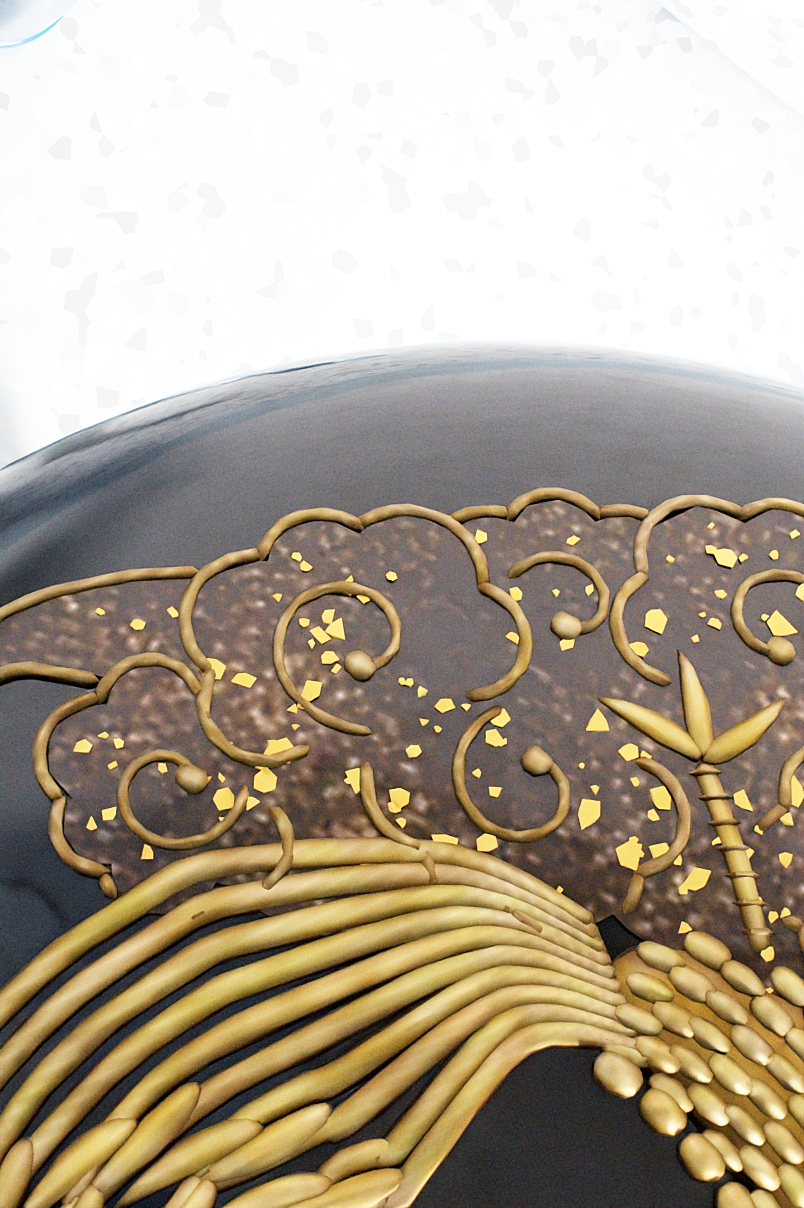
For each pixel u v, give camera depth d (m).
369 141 0.272
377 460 0.089
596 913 0.081
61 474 0.090
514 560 0.087
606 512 0.088
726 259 0.291
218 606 0.085
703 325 0.290
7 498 0.090
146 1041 0.078
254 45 0.267
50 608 0.085
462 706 0.084
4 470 0.093
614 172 0.285
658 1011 0.080
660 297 0.287
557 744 0.084
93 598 0.085
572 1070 0.080
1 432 0.255
